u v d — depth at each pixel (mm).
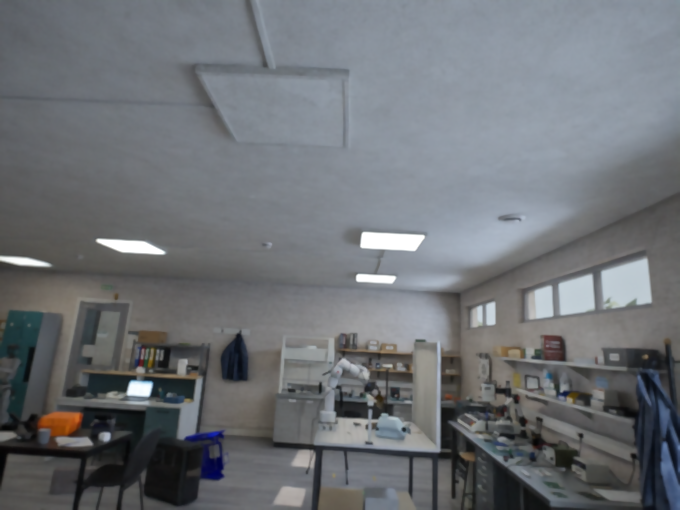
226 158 2432
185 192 3055
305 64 1567
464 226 3477
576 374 3533
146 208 3507
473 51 1447
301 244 4470
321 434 3396
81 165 2666
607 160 2178
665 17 1256
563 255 3858
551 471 2960
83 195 3264
